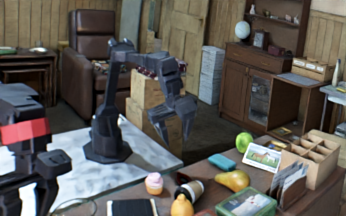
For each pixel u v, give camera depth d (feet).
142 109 6.486
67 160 1.557
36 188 1.678
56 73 9.803
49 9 9.507
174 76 2.521
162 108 2.572
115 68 3.181
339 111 11.362
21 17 8.800
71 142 3.319
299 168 3.647
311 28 12.111
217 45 14.388
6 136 1.510
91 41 9.936
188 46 14.473
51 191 1.651
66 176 2.715
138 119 6.534
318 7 11.995
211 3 14.517
